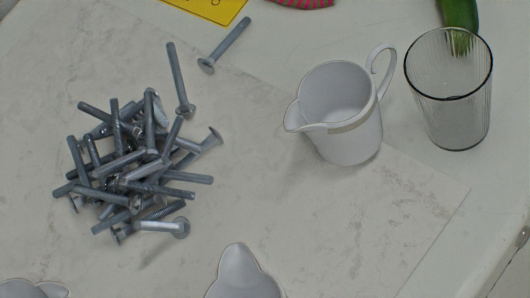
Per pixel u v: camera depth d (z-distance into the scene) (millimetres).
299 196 1049
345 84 1047
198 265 1034
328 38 1141
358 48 1125
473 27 1071
